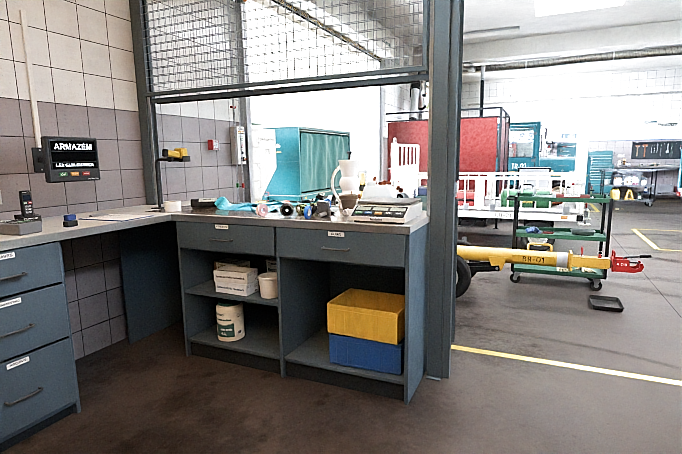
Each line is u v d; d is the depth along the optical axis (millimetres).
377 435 1993
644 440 1932
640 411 2149
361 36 6030
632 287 4126
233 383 2472
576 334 3074
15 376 1903
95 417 2165
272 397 2322
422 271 2366
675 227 7372
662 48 7964
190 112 3577
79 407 2204
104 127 2884
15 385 1905
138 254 3041
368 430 2031
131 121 3071
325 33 5822
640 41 7751
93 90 2800
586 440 1938
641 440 1932
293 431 2031
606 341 2952
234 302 2745
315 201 2912
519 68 8979
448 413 2155
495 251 3888
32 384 1970
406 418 2119
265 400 2294
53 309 2038
